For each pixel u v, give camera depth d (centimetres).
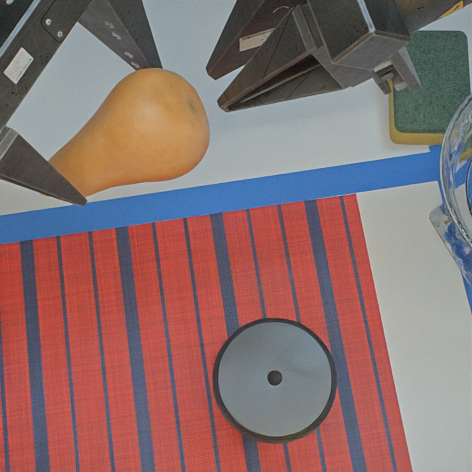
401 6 43.0
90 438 67.9
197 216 73.4
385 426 67.8
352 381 68.9
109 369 69.5
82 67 78.2
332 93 77.0
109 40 53.6
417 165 74.7
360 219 73.1
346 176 74.5
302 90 49.3
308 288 71.3
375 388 68.7
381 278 71.7
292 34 43.5
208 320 70.6
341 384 68.9
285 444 67.5
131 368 69.5
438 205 73.6
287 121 76.2
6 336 70.5
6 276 72.0
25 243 72.9
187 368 69.4
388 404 68.3
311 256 72.2
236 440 67.6
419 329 70.4
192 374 69.3
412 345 70.0
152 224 73.2
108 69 78.1
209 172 74.8
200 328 70.4
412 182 74.3
